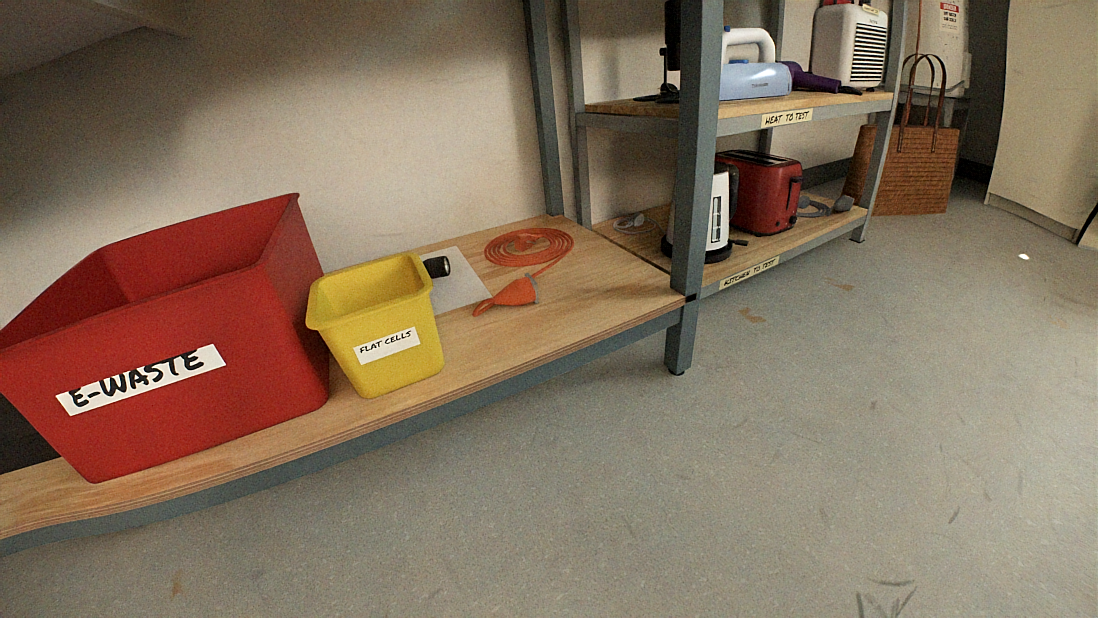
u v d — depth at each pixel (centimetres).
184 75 61.9
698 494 51.5
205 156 69.1
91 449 33.9
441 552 47.9
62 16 29.8
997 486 37.5
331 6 68.7
